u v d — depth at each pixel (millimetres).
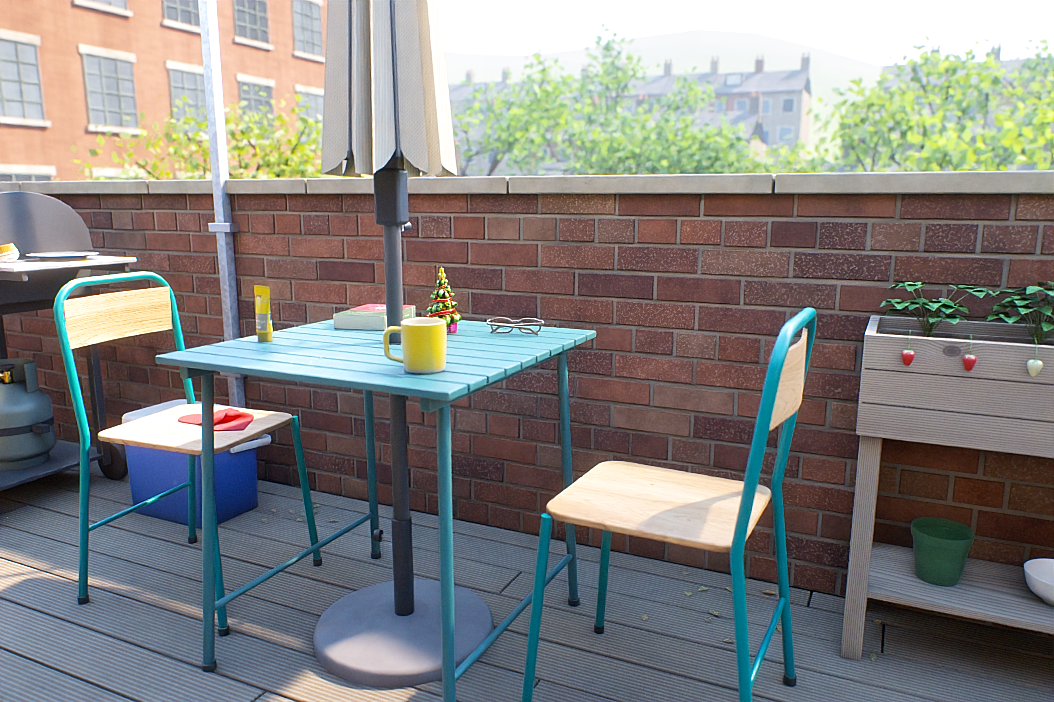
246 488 2624
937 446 1916
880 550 1955
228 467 2541
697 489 1600
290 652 1823
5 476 2637
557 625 1941
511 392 2410
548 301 2295
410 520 1836
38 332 3353
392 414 1775
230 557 2311
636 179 2095
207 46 2617
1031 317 1783
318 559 2247
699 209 2061
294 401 2793
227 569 2230
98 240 3085
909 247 1864
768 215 1987
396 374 1435
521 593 2098
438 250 2424
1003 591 1752
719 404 2131
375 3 1515
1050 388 1514
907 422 1635
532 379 2365
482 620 1889
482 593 2097
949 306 1705
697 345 2127
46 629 1917
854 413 1985
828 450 2029
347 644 1778
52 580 2163
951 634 1906
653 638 1884
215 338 2907
